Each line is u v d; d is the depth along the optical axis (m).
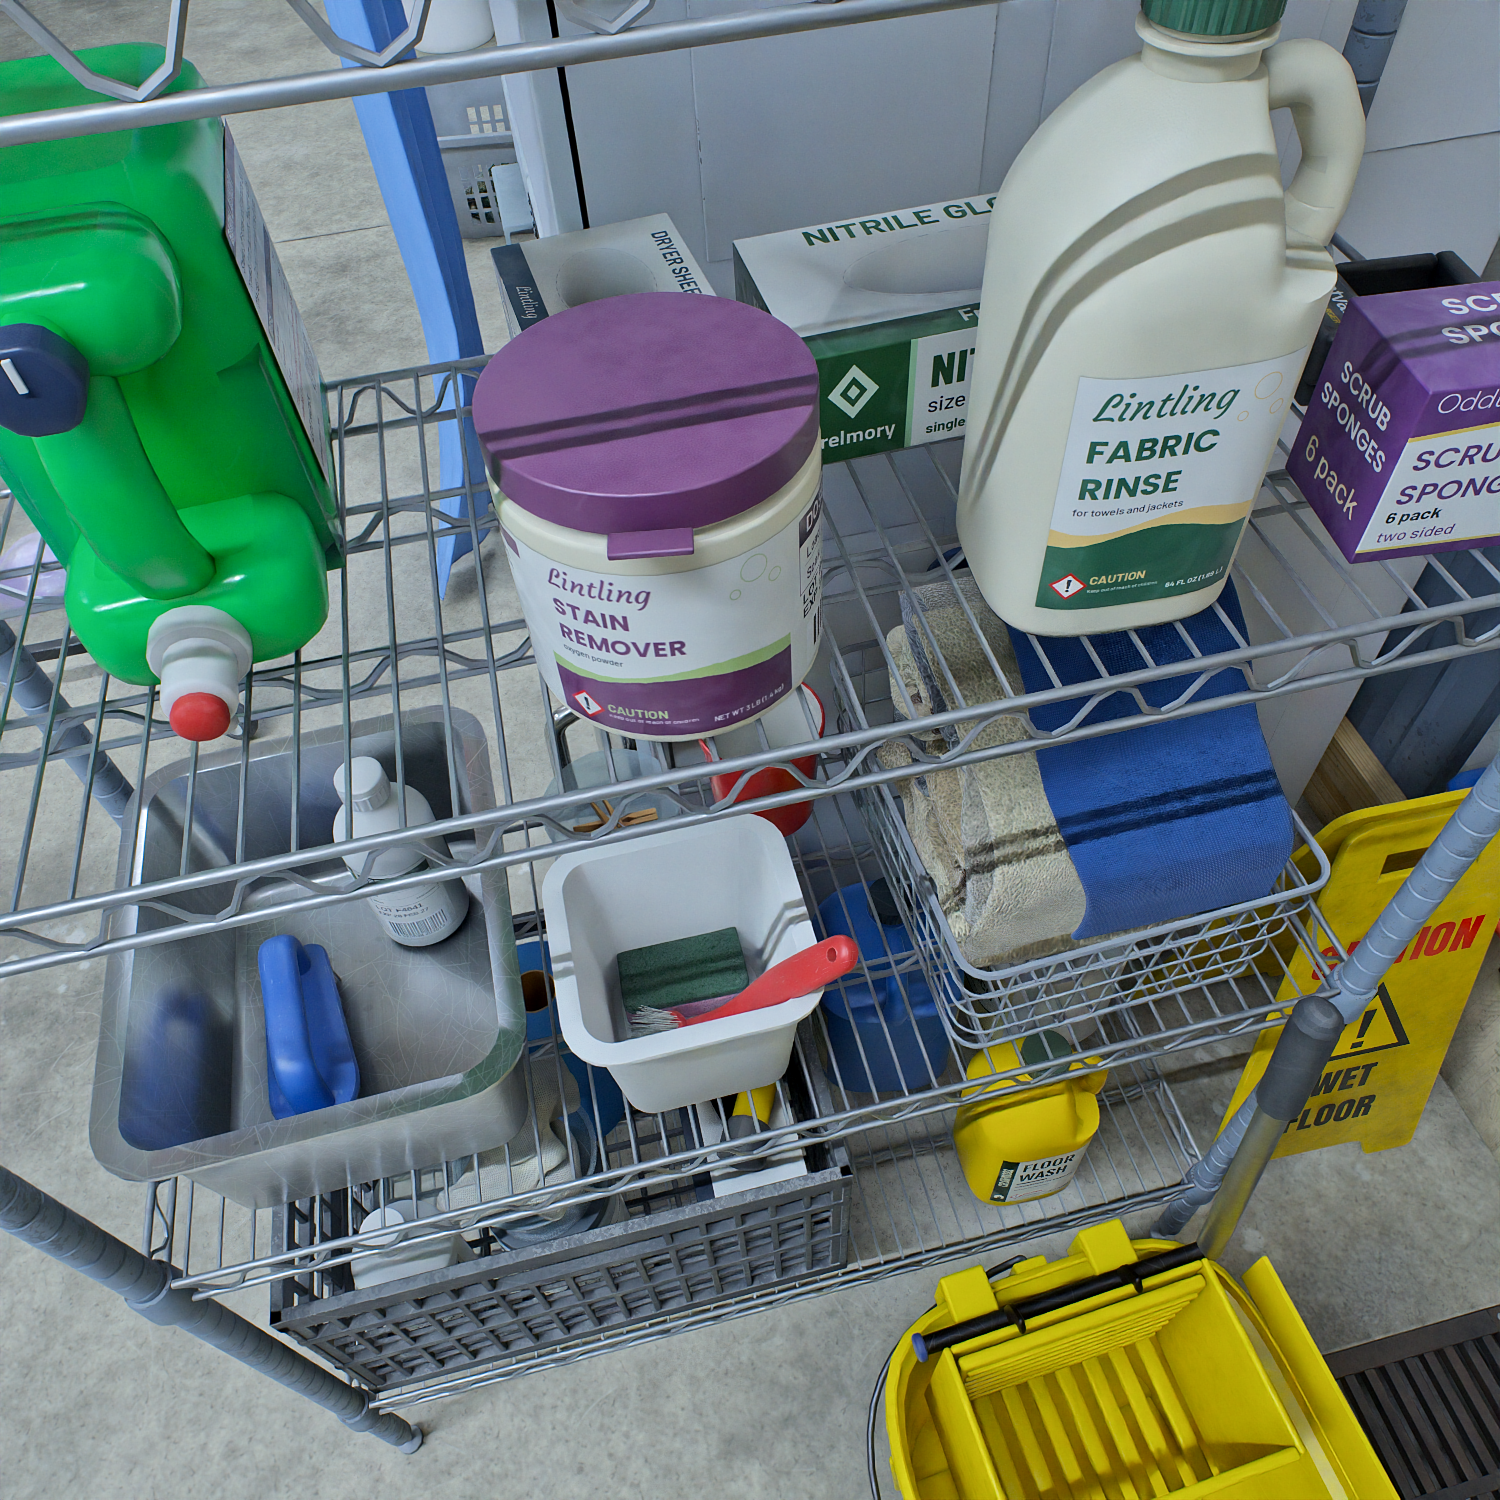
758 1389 1.305
